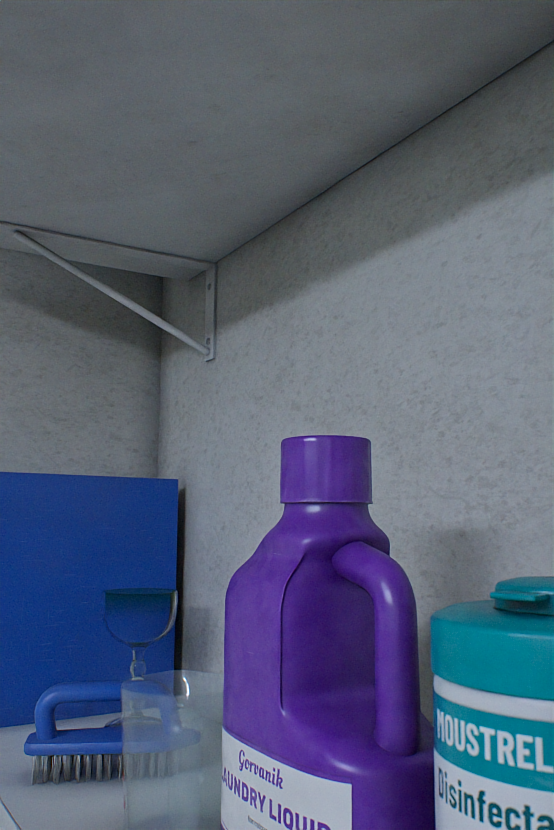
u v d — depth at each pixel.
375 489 0.701
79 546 0.969
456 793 0.318
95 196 0.828
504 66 0.590
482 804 0.305
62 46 0.569
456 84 0.614
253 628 0.457
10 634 0.912
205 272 1.067
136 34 0.554
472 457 0.599
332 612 0.447
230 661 0.483
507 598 0.326
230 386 0.973
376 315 0.720
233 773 0.466
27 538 0.935
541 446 0.542
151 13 0.532
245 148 0.721
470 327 0.612
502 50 0.570
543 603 0.326
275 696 0.430
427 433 0.646
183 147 0.720
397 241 0.702
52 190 0.814
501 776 0.300
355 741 0.402
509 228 0.584
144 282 1.189
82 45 0.568
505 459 0.570
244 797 0.450
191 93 0.630
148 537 1.020
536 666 0.296
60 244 0.970
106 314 1.152
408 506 0.660
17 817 0.621
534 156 0.569
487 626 0.313
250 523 0.900
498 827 0.299
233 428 0.956
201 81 0.612
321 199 0.820
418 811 0.390
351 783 0.386
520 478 0.556
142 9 0.528
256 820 0.436
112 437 1.134
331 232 0.798
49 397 1.094
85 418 1.117
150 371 1.176
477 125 0.623
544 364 0.546
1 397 1.061
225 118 0.668
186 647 1.026
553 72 0.559
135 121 0.674
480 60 0.583
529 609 0.330
